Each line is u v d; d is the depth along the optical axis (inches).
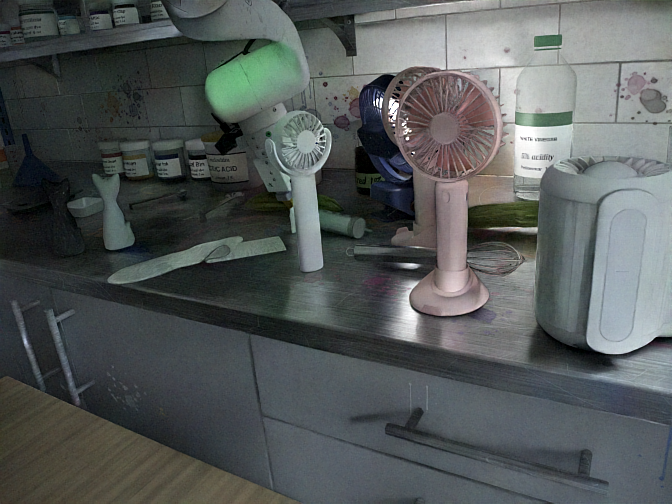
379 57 41.59
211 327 25.88
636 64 33.40
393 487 23.59
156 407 30.84
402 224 31.04
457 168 20.09
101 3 46.90
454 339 18.52
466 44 38.08
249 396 26.29
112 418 33.91
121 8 44.38
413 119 20.23
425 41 39.44
